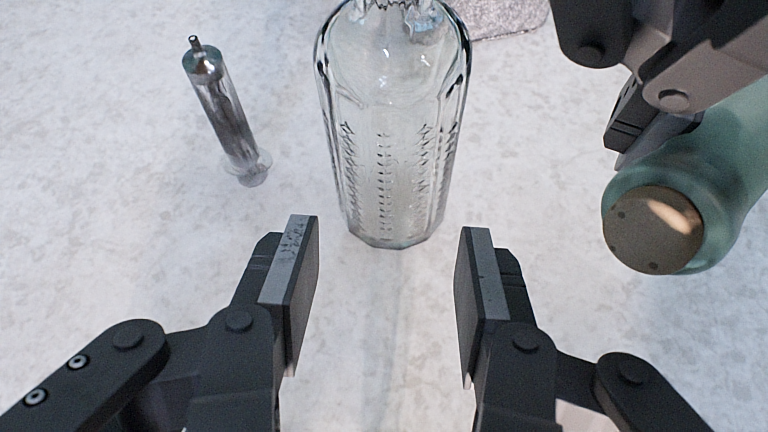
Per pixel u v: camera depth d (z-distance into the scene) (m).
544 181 0.287
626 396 0.087
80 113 0.311
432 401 0.231
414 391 0.234
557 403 0.093
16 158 0.295
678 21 0.091
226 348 0.091
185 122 0.307
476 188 0.285
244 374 0.086
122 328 0.091
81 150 0.297
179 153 0.296
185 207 0.279
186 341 0.098
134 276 0.260
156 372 0.090
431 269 0.262
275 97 0.316
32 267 0.263
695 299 0.254
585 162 0.293
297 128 0.305
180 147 0.298
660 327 0.248
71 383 0.082
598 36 0.090
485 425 0.075
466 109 0.312
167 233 0.272
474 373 0.111
